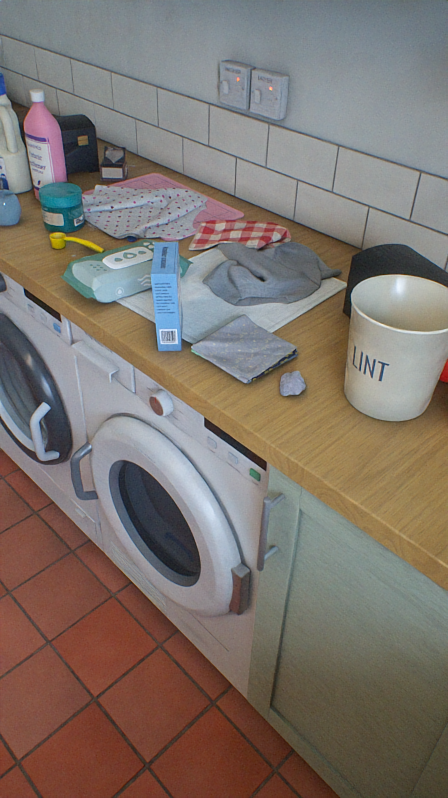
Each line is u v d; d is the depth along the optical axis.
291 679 1.254
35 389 1.552
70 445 1.692
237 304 1.218
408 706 0.999
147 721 1.501
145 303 1.216
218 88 1.542
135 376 1.234
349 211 1.403
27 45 2.035
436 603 0.838
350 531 0.906
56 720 1.498
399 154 1.271
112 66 1.792
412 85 1.195
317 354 1.106
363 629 1.000
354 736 1.165
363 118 1.295
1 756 1.437
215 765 1.432
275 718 1.368
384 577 0.906
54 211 1.415
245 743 1.470
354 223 1.407
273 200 1.551
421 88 1.185
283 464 0.923
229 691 1.560
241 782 1.408
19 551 1.863
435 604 0.840
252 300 1.232
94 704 1.528
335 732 1.212
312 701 1.228
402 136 1.250
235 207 1.593
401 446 0.930
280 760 1.444
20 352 1.543
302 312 1.207
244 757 1.447
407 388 0.924
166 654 1.630
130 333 1.140
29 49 2.036
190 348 1.109
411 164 1.261
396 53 1.192
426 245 1.300
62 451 1.656
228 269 1.271
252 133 1.511
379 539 0.838
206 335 1.137
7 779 1.402
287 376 1.031
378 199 1.337
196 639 1.602
